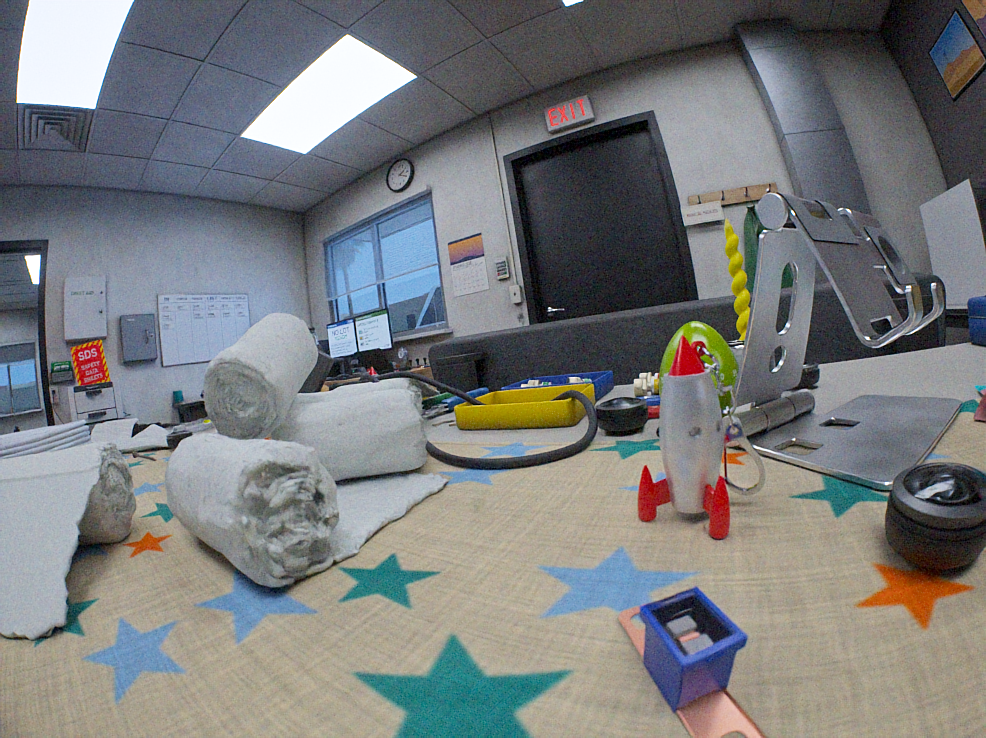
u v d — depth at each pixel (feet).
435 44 5.593
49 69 2.063
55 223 4.991
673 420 0.393
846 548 0.243
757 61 4.706
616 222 7.399
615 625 0.264
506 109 8.038
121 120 4.417
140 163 6.062
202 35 3.597
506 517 0.524
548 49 6.051
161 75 3.959
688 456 0.381
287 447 0.405
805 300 0.579
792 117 4.631
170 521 0.535
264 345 0.646
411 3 4.438
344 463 0.696
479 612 0.314
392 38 5.214
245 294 10.217
